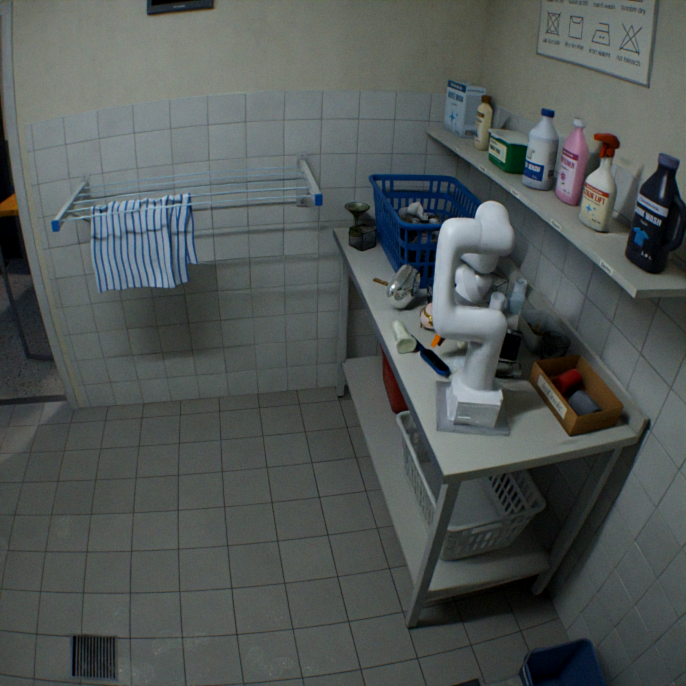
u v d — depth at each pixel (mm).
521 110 1794
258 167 2107
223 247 2280
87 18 1552
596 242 1194
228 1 1670
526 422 1354
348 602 1843
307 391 2819
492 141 1653
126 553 1922
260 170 2117
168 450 2412
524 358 1586
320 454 2461
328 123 2059
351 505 2228
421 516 1903
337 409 2718
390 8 1812
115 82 1749
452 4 1836
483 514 1930
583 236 1216
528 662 1454
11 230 3988
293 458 2432
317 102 1996
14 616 1569
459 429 1307
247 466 2373
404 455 2018
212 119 1942
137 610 1718
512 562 1753
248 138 2024
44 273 2132
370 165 2205
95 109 1790
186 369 2601
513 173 1602
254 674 1570
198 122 1935
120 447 2398
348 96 2006
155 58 1738
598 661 1363
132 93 1797
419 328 1689
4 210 2325
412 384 1463
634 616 1323
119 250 1819
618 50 1183
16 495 2065
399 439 2250
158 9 1597
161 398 2668
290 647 1673
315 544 2054
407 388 1449
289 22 1777
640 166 1232
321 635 1722
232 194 2150
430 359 1532
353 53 1905
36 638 1520
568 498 1739
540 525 1939
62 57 1616
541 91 1635
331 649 1677
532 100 1705
